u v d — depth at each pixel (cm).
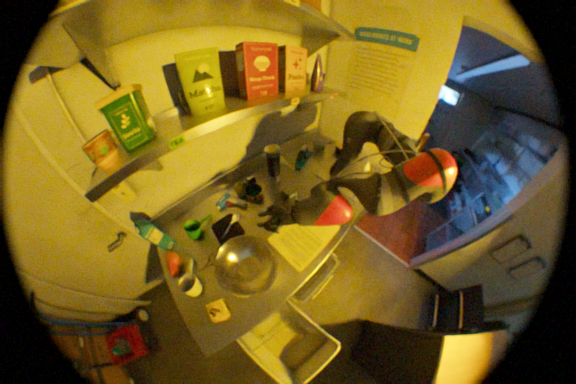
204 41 30.2
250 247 51.5
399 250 118.9
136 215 42.3
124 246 40.0
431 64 32.5
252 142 79.1
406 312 65.5
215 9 17.6
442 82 33.1
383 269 106.8
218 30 30.2
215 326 27.9
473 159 132.3
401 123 65.4
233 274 43.4
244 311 34.0
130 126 18.2
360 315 76.6
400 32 33.5
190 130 26.7
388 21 33.4
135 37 13.3
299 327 51.8
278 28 40.5
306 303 91.8
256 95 42.9
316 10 24.5
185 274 40.8
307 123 107.7
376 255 120.0
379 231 141.4
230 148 70.0
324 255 51.2
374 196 33.1
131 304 46.9
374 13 34.7
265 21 31.8
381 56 50.7
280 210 41.6
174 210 57.5
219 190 76.2
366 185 35.9
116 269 36.1
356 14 41.4
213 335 25.0
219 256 42.7
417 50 33.7
